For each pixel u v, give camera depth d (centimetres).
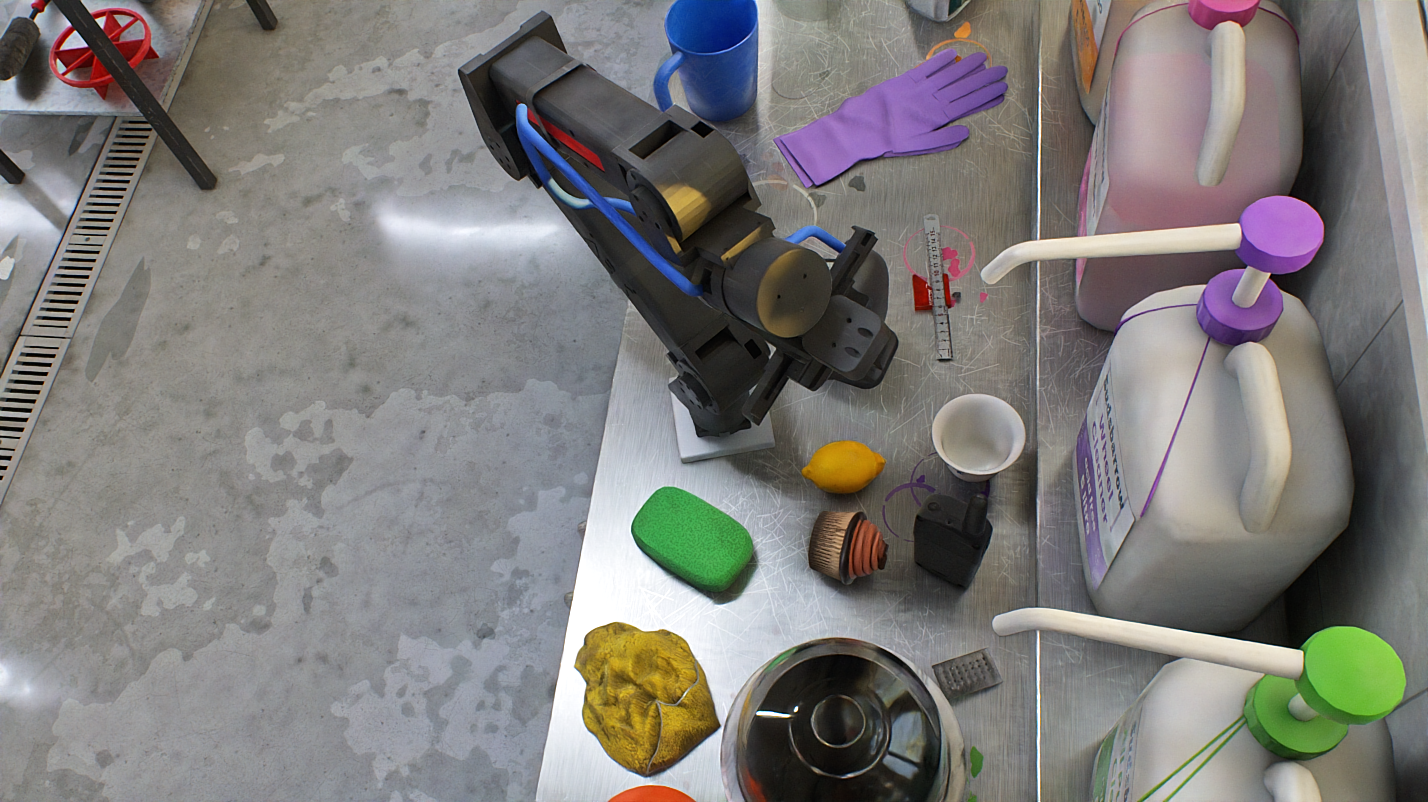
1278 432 71.5
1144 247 71.4
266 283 245.5
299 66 273.6
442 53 269.4
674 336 100.1
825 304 79.2
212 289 246.6
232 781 197.4
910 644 101.7
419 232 246.3
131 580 217.5
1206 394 77.1
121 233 257.2
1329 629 59.0
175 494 224.7
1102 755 85.8
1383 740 67.3
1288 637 93.0
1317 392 76.6
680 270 100.1
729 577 103.6
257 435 228.4
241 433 229.1
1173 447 76.7
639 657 101.8
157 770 200.0
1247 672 68.8
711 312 100.7
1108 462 86.0
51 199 264.6
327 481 221.6
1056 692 93.4
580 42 265.2
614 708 100.5
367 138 260.5
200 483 225.1
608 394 222.1
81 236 258.4
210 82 275.1
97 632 213.5
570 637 106.1
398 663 203.0
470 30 271.6
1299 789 62.4
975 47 131.4
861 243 90.1
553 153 85.9
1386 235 81.1
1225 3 88.3
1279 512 74.8
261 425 229.4
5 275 255.7
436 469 219.6
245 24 282.6
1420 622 72.4
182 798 197.2
